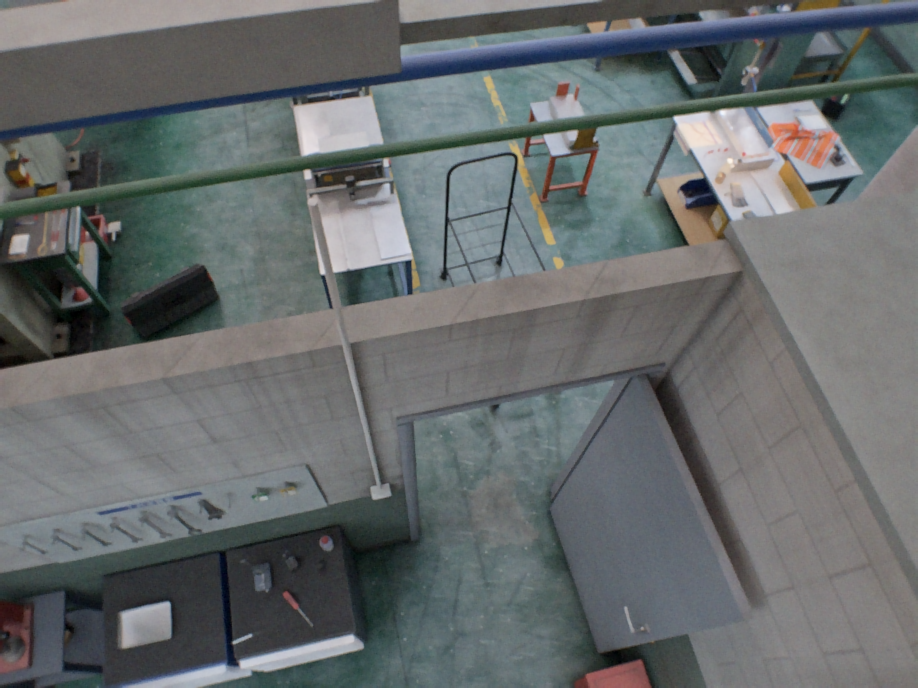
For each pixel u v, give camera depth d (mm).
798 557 1916
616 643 3459
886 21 1577
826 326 1781
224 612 3201
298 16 1110
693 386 2368
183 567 3273
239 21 1092
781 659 2104
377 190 4443
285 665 3540
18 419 1708
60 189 4423
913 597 1488
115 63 1103
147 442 2015
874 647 1650
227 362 1725
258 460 2360
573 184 5500
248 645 3108
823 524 1774
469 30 1248
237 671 3296
